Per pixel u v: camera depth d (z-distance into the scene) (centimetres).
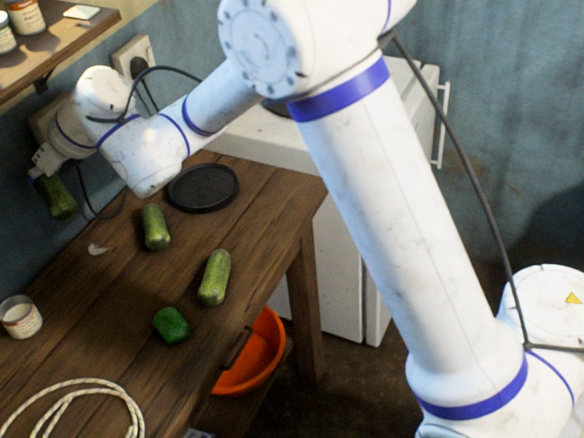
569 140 192.2
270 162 172.7
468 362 74.5
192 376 115.9
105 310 129.3
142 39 149.7
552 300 90.6
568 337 85.7
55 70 131.3
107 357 120.5
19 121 125.8
